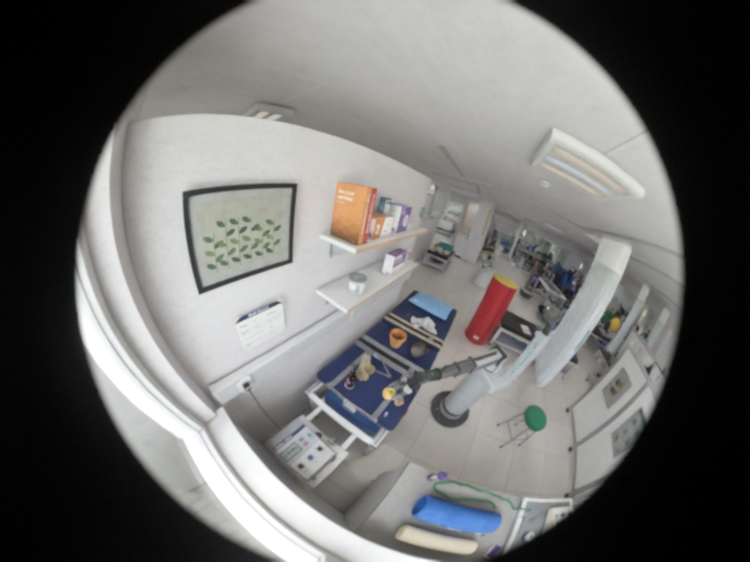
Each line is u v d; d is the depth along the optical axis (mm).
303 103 914
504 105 492
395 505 399
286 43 255
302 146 547
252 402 785
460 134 1088
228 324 567
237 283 560
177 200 277
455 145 1397
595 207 881
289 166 550
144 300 241
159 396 195
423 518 292
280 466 774
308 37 248
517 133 687
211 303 482
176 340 365
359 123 1365
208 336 492
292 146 516
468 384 1360
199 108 542
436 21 155
